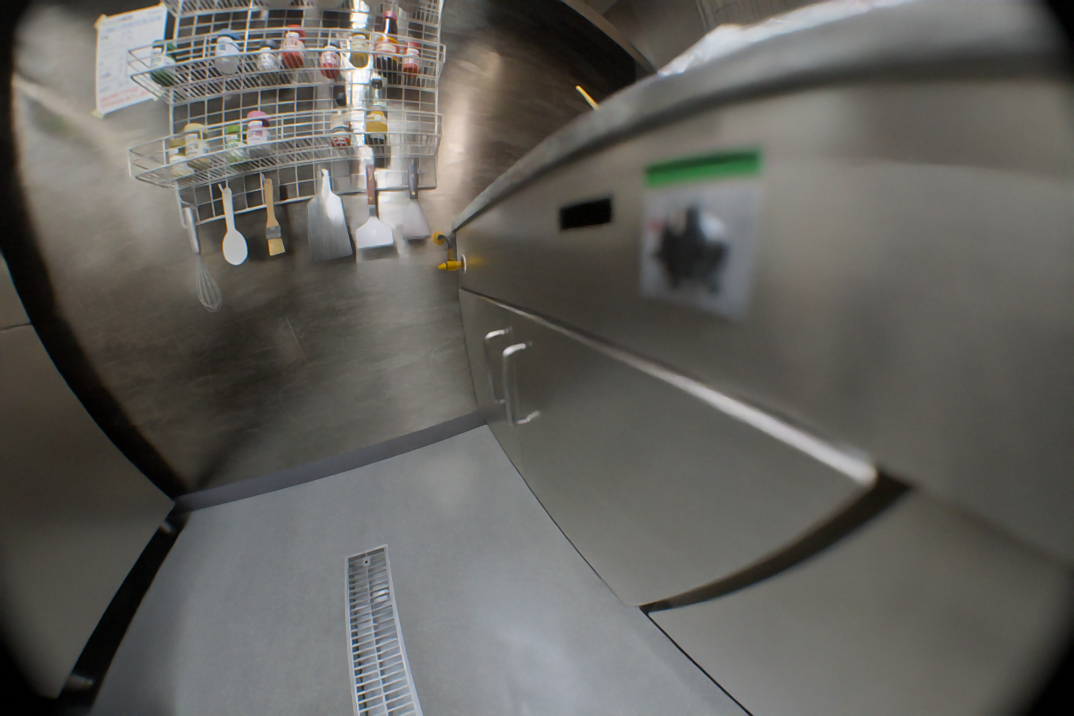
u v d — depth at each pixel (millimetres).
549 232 232
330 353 499
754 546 82
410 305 610
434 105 402
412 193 453
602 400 211
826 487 51
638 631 231
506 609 300
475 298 514
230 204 192
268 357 378
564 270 229
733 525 99
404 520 488
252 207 247
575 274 216
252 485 368
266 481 405
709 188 88
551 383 292
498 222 336
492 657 200
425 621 249
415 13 211
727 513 104
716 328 112
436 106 398
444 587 332
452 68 363
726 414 106
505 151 581
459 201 578
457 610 286
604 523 255
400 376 658
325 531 380
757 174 64
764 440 84
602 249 177
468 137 501
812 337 64
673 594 149
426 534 461
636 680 141
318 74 192
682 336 135
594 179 157
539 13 349
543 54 455
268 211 259
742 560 88
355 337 536
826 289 54
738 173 72
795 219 58
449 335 719
